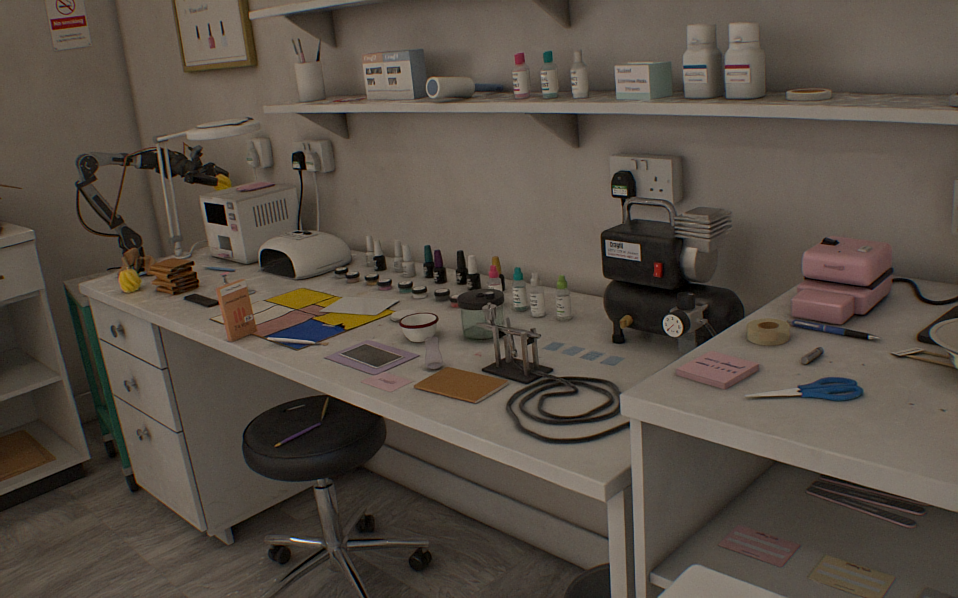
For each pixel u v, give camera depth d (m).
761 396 1.022
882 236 1.407
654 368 1.479
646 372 1.467
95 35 3.154
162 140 2.471
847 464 0.870
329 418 2.078
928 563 1.102
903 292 1.309
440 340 1.713
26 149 3.046
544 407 1.378
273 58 2.525
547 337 1.671
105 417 2.897
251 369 2.400
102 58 3.190
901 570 1.097
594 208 1.837
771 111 1.287
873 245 1.267
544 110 1.607
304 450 1.937
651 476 1.127
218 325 1.942
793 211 1.513
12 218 3.051
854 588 1.076
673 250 1.455
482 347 1.654
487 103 1.705
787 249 1.543
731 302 1.454
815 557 1.151
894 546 1.149
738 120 1.537
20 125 3.015
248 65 2.588
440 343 1.697
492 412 1.379
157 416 2.338
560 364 1.538
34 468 2.796
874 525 1.202
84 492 2.812
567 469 1.184
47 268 3.174
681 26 1.559
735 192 1.586
